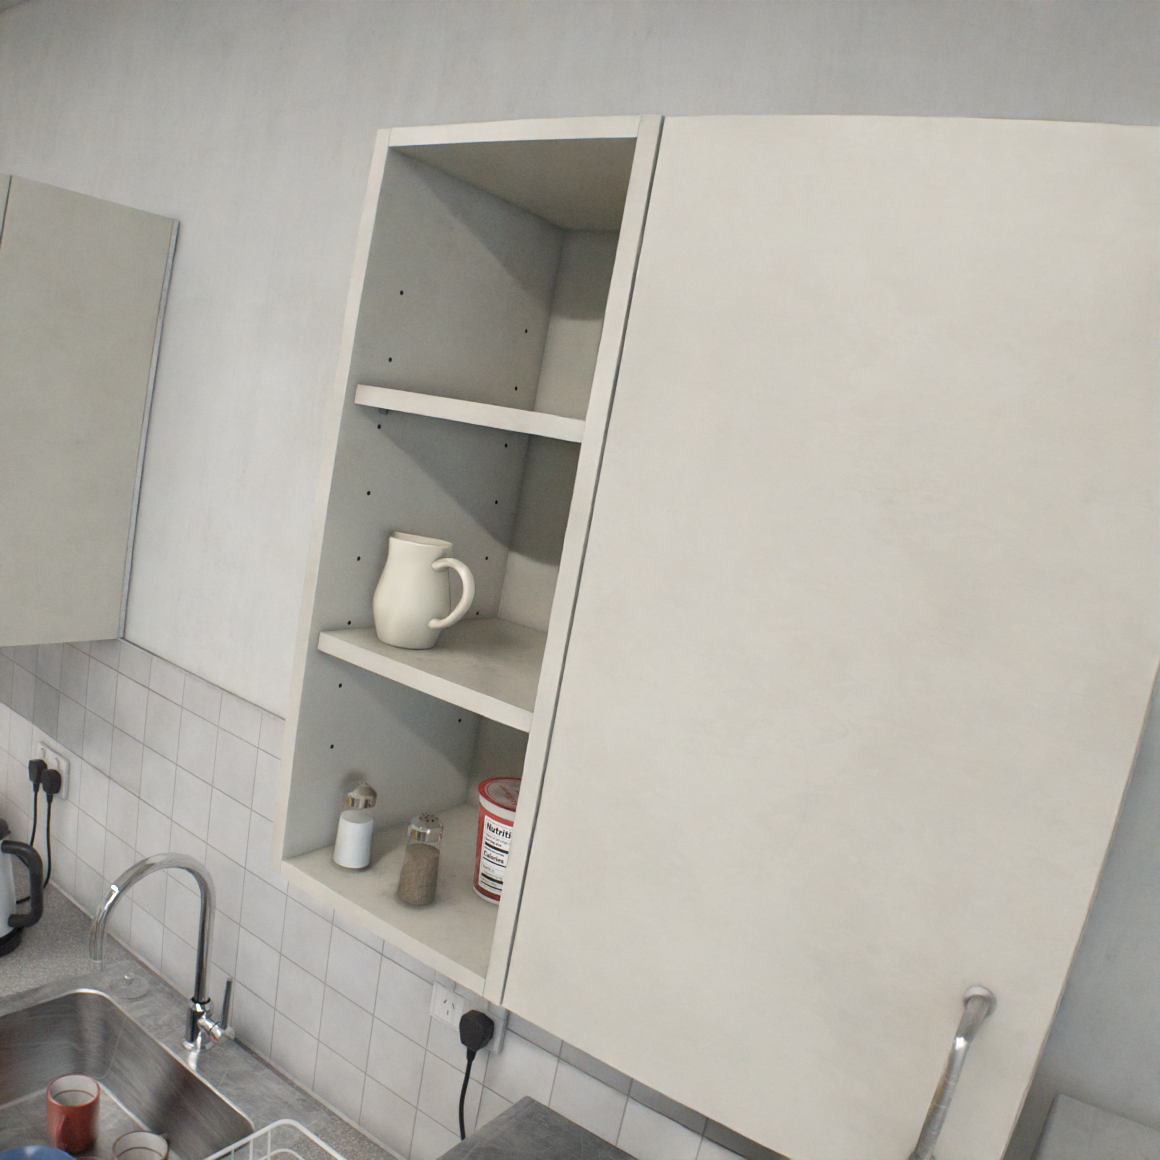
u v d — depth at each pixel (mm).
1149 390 525
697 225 685
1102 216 536
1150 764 798
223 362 1492
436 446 1000
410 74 1272
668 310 699
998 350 573
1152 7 778
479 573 1106
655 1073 709
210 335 1512
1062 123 546
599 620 734
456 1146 978
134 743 1630
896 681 611
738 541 671
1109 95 804
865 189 617
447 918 891
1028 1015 561
